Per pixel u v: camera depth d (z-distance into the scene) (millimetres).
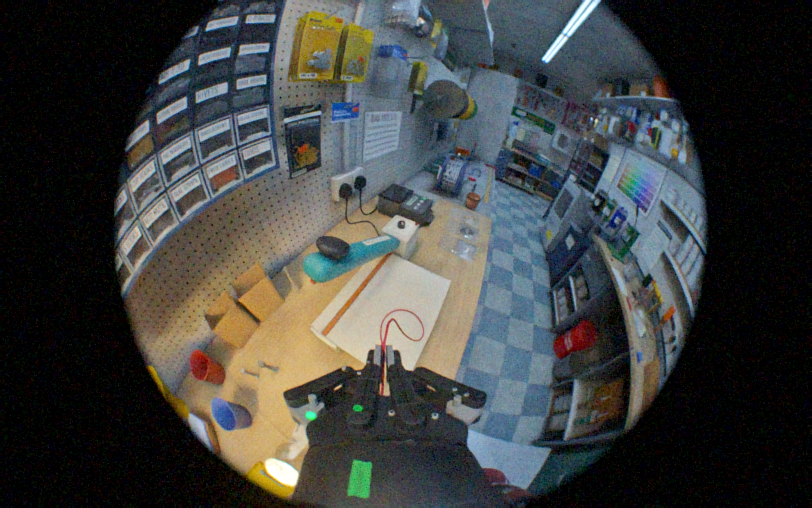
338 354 352
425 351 395
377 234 705
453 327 456
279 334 344
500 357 1105
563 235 1965
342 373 95
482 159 2185
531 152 3796
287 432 150
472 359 1098
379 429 50
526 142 3569
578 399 472
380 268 494
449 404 75
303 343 349
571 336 969
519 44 1763
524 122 3471
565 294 1366
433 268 617
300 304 430
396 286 457
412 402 69
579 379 605
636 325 354
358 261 313
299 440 143
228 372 194
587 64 1032
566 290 1413
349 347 315
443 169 1069
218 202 242
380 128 709
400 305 416
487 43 904
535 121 3303
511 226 2615
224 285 292
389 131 782
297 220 510
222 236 272
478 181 1489
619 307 740
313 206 557
